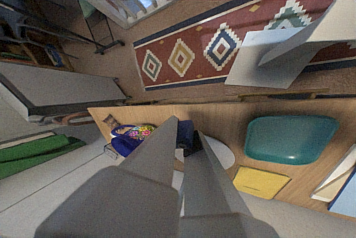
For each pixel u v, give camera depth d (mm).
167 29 772
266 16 556
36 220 261
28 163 440
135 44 931
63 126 1241
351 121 135
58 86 709
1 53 1089
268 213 236
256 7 555
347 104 129
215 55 733
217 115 206
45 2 1109
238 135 209
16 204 309
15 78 562
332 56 534
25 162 431
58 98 680
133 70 1086
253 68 676
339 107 133
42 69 677
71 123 435
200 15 660
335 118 140
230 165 238
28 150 455
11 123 915
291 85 654
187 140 70
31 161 446
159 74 983
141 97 1233
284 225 213
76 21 1069
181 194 197
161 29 792
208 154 62
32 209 290
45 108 647
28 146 458
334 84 581
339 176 168
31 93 588
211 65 773
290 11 518
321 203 210
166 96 1081
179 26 733
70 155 572
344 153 154
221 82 807
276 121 166
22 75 589
